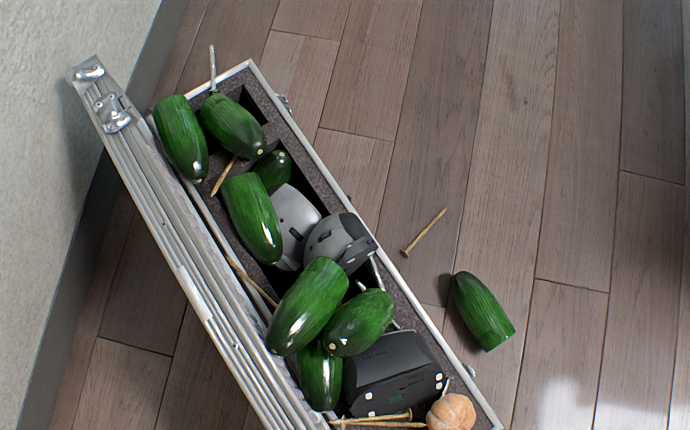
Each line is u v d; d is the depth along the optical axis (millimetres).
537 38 1111
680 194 1017
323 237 796
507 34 1112
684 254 984
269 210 828
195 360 932
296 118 1056
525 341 942
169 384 920
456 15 1124
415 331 776
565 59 1098
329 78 1080
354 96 1069
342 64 1089
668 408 906
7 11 612
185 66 1089
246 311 728
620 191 1018
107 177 958
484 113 1061
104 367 926
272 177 879
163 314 953
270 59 1092
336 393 739
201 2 1132
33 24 667
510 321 951
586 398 913
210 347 938
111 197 989
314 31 1111
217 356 934
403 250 970
